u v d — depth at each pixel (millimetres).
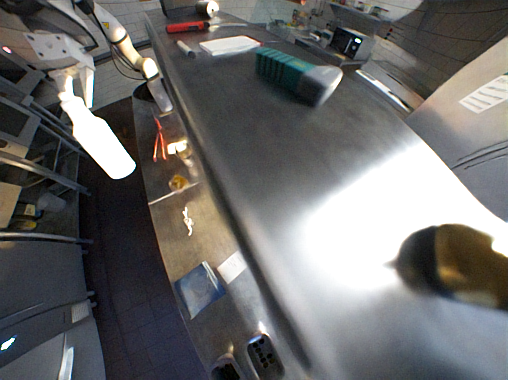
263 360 413
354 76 1544
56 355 652
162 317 1107
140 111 917
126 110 2215
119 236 1366
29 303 646
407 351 80
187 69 226
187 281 508
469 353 81
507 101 687
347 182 143
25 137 930
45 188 1232
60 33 205
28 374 585
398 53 1354
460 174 978
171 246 570
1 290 601
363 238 119
